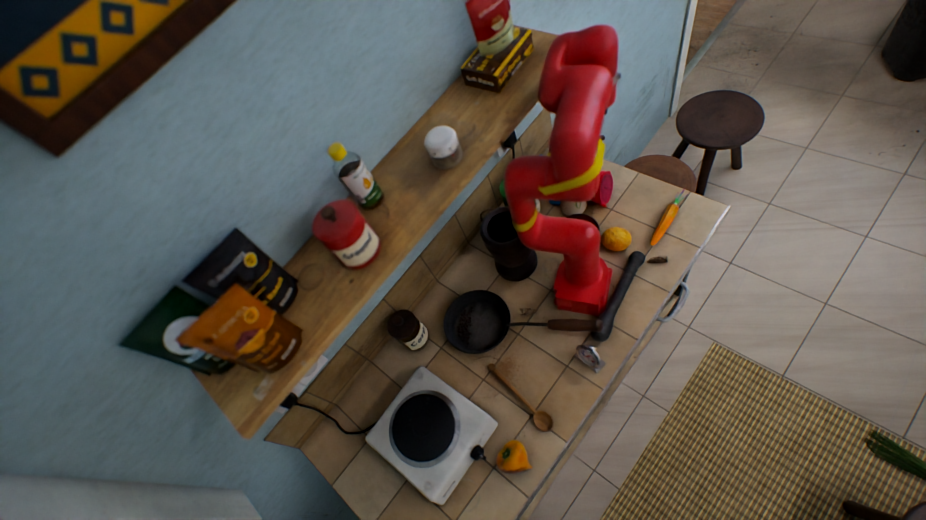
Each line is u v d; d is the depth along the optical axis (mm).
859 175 1820
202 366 763
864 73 2025
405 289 1222
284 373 763
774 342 1630
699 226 1167
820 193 1832
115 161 590
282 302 808
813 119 1994
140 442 828
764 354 1621
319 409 1190
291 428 1138
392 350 1266
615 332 1105
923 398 1436
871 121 1911
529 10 1064
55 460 725
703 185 1879
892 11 2131
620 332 1102
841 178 1835
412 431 1057
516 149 1303
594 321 1039
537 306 1199
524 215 913
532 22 1094
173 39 558
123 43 535
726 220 1896
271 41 664
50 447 709
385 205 874
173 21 550
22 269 572
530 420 1069
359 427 1188
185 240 711
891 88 1953
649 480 1542
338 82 780
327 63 747
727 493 1462
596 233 946
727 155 2036
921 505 1083
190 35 569
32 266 579
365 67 805
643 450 1594
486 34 883
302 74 724
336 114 807
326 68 750
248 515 1034
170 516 845
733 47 2312
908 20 1844
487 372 1155
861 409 1467
